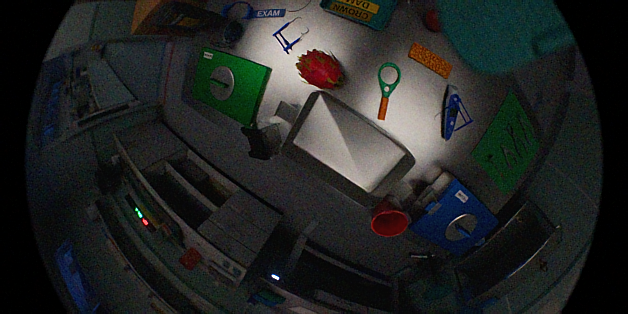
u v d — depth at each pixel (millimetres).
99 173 947
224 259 1094
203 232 1169
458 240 392
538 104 580
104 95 1362
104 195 1039
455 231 378
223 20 389
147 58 1551
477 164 370
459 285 778
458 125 353
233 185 1787
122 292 564
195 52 461
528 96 627
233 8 365
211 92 488
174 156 1624
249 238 1363
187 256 1168
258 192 1878
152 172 1352
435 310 1146
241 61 424
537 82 504
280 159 549
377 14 299
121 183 1335
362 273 1780
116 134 1169
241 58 420
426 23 262
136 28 508
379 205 461
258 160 1685
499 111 285
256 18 371
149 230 1044
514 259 652
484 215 333
